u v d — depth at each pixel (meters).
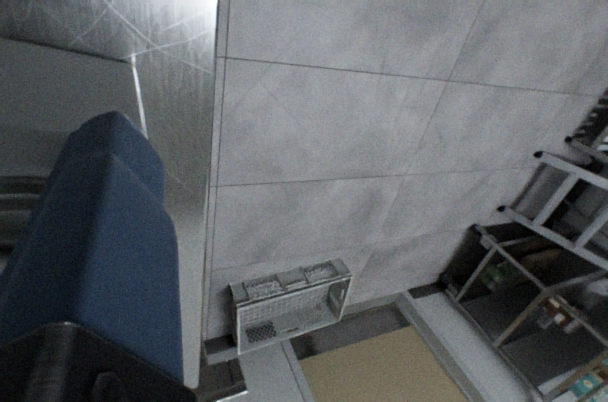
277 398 1.656
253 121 1.138
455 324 2.265
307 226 1.573
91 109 0.089
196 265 0.207
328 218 1.598
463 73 1.379
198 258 0.204
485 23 1.271
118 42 0.123
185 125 0.151
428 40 1.217
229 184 1.255
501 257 2.168
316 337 2.096
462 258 2.470
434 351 2.157
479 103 1.527
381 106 1.315
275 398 1.655
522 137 1.828
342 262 1.793
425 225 1.984
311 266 1.750
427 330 2.211
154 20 0.123
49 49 0.112
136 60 0.129
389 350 2.129
